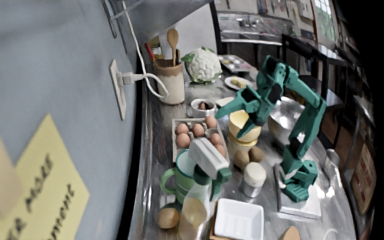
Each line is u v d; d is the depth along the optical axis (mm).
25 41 136
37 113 147
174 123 573
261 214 230
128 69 613
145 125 517
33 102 143
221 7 1209
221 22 1308
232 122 421
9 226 117
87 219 226
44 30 159
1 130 116
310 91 100
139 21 528
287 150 209
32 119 141
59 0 191
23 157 131
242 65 663
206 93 671
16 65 127
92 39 280
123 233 426
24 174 131
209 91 672
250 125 236
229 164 399
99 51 307
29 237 132
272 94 163
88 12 283
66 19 202
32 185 137
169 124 630
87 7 283
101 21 356
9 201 117
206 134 457
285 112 316
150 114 715
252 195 298
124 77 368
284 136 267
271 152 331
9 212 116
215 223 285
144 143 466
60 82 179
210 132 487
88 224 229
